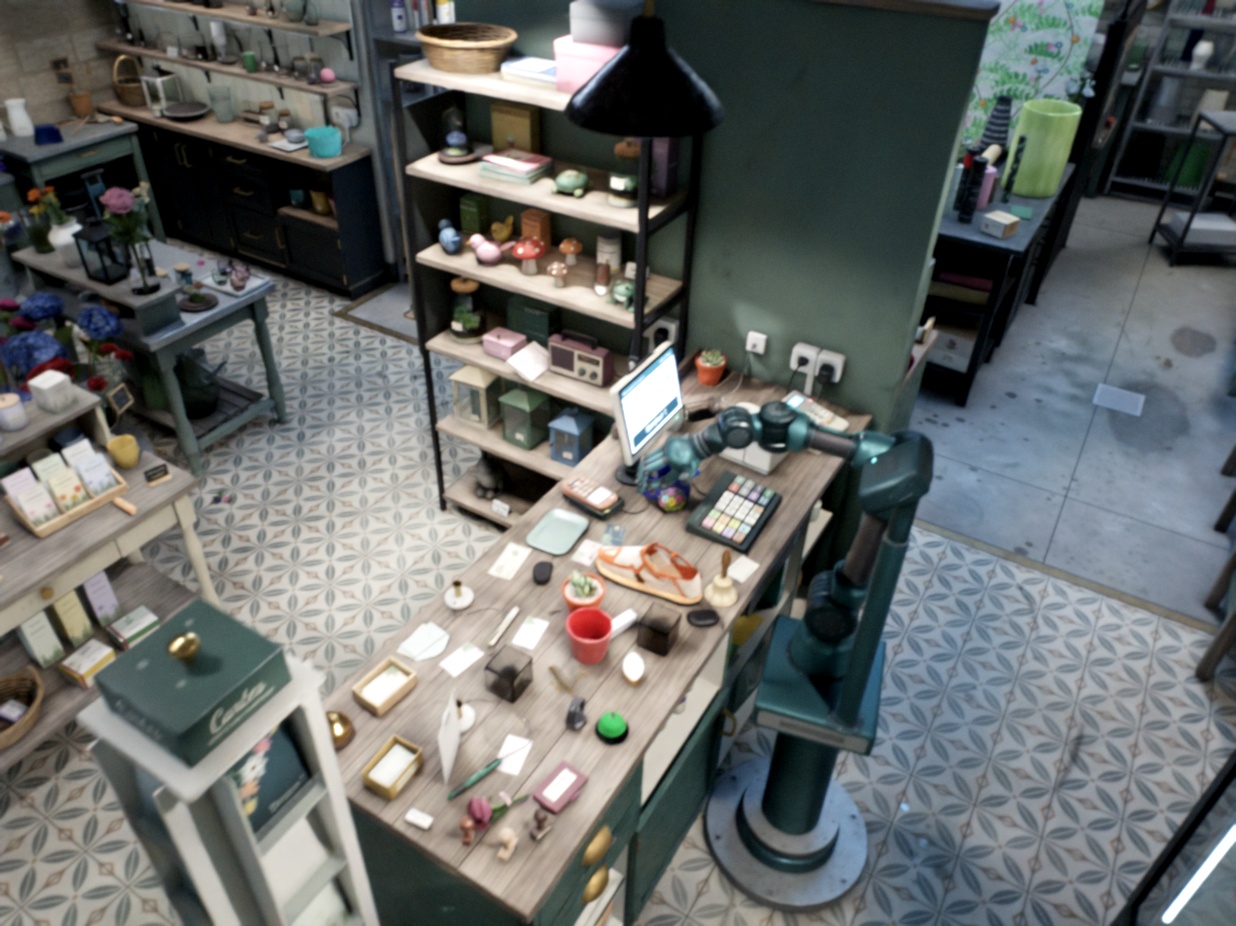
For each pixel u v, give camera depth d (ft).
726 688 8.287
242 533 12.665
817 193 8.857
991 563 12.252
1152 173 22.609
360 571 12.075
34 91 18.250
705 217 9.664
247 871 4.342
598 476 8.830
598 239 10.133
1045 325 17.561
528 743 6.395
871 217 8.685
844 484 10.218
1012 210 14.552
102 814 9.266
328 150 16.607
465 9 9.973
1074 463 14.042
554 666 6.903
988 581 11.978
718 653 8.044
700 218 9.703
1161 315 17.918
